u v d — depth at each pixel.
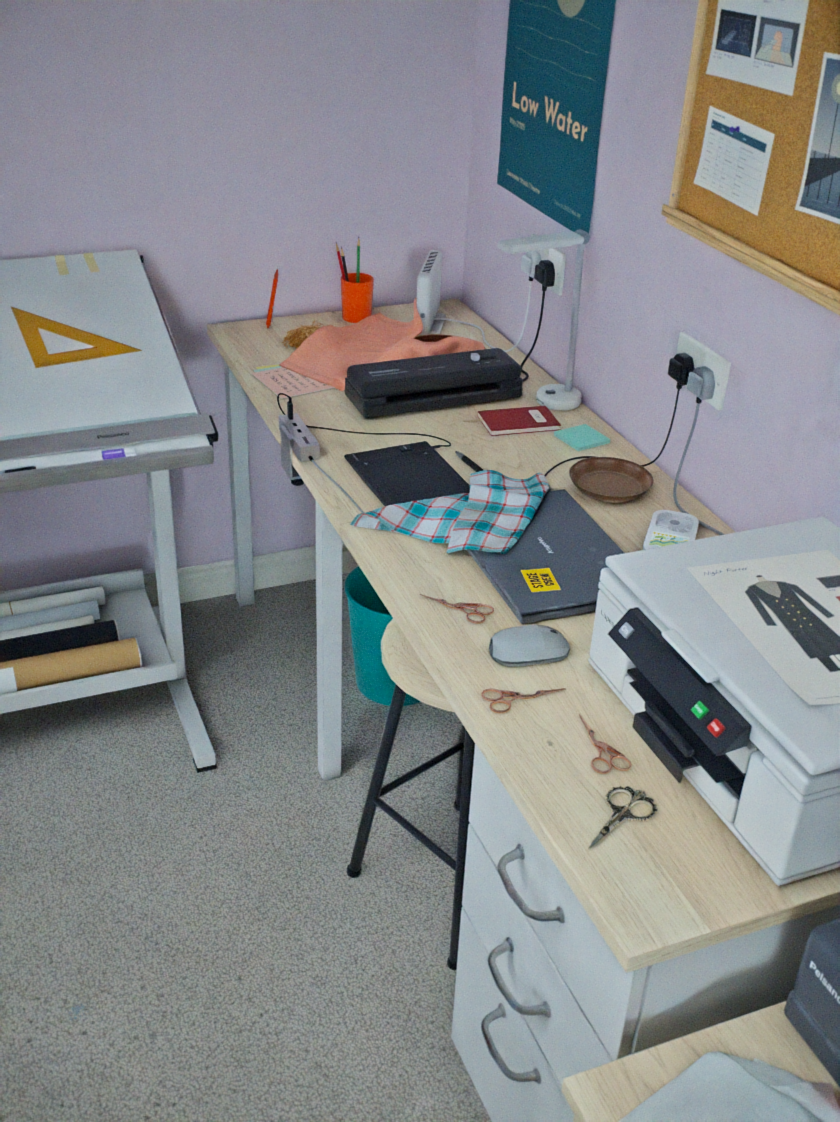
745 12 1.772
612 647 1.597
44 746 2.594
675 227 2.021
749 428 1.954
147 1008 2.042
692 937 1.274
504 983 1.565
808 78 1.673
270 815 2.442
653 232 2.117
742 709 1.348
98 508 2.868
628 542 1.963
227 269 2.685
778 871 1.325
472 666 1.663
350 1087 1.931
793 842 1.298
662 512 2.011
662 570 1.557
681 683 1.405
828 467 1.790
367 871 2.323
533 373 2.541
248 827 2.411
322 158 2.637
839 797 1.286
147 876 2.292
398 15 2.540
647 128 2.080
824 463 1.797
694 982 1.340
